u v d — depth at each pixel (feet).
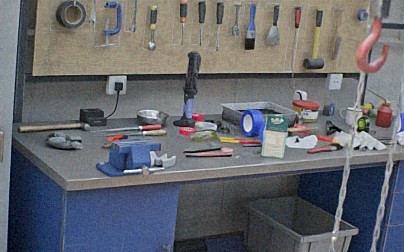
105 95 12.816
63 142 10.550
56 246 10.003
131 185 10.130
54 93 12.338
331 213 14.044
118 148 9.625
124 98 13.013
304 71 14.058
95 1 11.626
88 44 11.759
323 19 13.966
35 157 10.246
